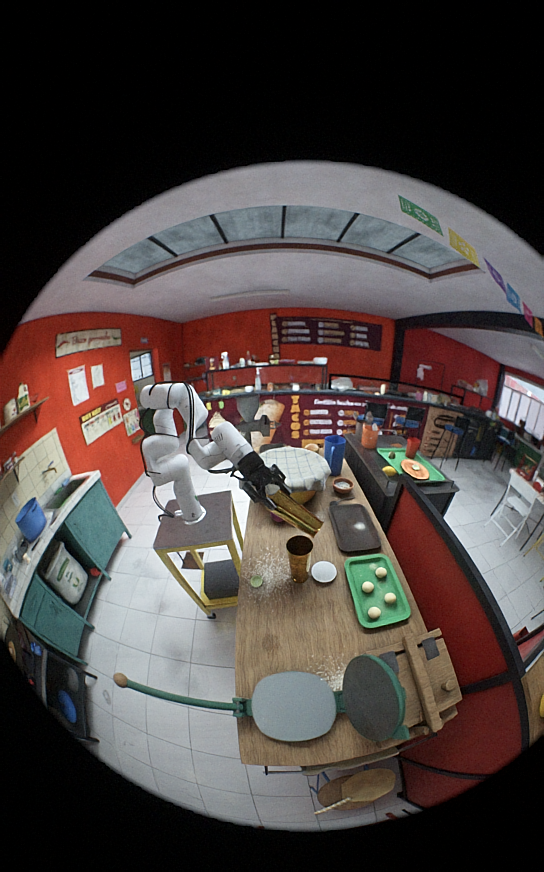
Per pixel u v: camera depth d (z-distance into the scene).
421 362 3.890
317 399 2.706
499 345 2.149
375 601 0.576
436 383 4.184
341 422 2.945
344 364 4.028
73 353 0.781
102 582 1.238
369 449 1.234
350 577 0.633
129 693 0.572
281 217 0.527
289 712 0.296
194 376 3.934
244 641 0.469
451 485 0.945
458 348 3.506
